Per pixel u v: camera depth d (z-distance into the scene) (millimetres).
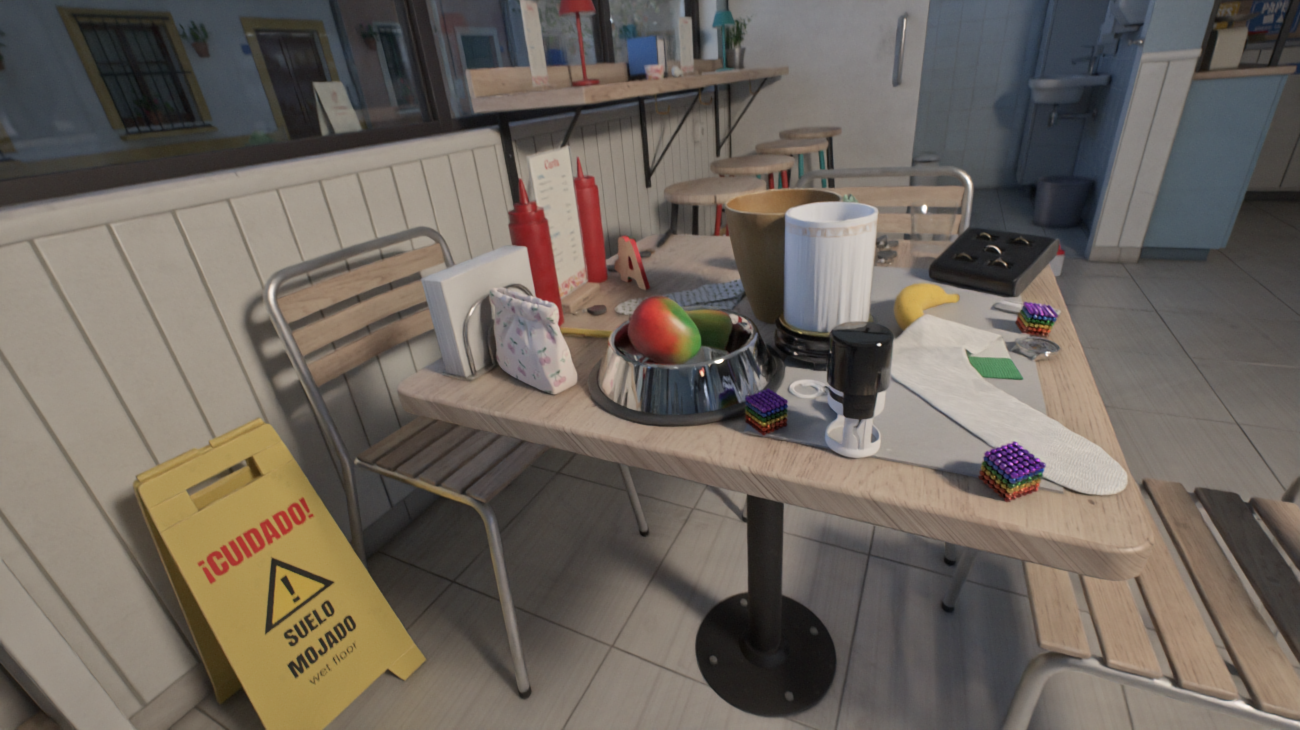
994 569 1276
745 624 1198
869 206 614
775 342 674
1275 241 2979
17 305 856
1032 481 429
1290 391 1780
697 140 2997
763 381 602
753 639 1115
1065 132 4012
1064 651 643
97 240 928
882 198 1459
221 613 920
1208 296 2452
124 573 1017
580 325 830
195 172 1126
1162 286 2590
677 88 1899
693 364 569
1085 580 721
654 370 575
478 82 1585
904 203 1441
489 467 1060
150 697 1077
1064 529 403
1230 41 2523
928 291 739
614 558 1409
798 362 660
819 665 1104
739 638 1170
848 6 2916
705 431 555
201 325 1077
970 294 795
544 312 612
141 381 1004
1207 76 2521
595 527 1513
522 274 757
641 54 2213
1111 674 630
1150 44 2523
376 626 1117
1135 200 2771
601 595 1310
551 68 1859
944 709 1015
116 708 748
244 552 949
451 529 1556
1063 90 3525
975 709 1011
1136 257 2865
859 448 504
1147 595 698
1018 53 4223
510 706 1093
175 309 1036
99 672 1002
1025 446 479
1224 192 2664
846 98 3097
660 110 2633
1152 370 1961
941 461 478
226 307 1111
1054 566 408
